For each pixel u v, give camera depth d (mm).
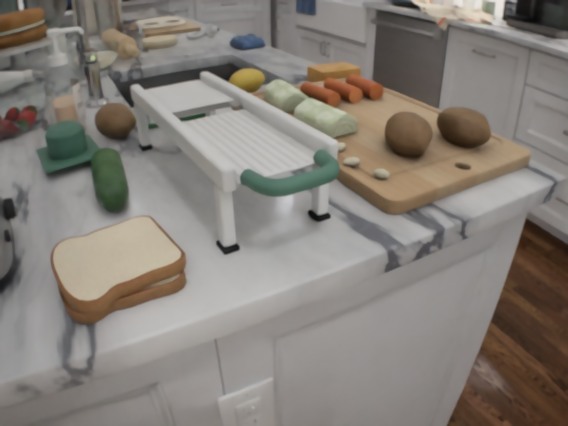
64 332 347
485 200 536
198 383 451
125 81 1134
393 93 842
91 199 535
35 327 349
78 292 353
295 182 380
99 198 489
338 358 574
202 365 441
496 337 1517
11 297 379
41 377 314
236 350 455
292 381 548
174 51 1290
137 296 374
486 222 526
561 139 1780
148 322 362
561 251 1950
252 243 459
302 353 528
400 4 2486
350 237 469
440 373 781
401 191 512
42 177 589
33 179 585
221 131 506
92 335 346
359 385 641
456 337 736
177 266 393
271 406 529
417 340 663
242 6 3592
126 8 3074
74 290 355
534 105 1858
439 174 551
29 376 307
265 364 490
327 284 427
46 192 552
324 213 495
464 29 2091
